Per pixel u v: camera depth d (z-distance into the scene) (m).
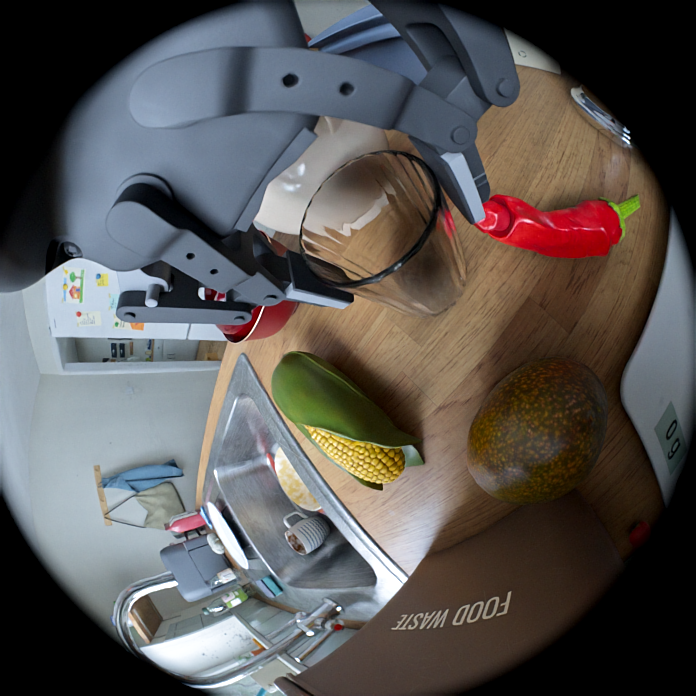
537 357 0.102
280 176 0.099
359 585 0.187
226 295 0.085
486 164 0.106
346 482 0.197
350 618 0.182
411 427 0.159
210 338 1.407
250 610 0.379
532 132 0.067
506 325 0.116
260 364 0.289
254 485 0.512
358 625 0.175
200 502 0.703
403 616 0.063
